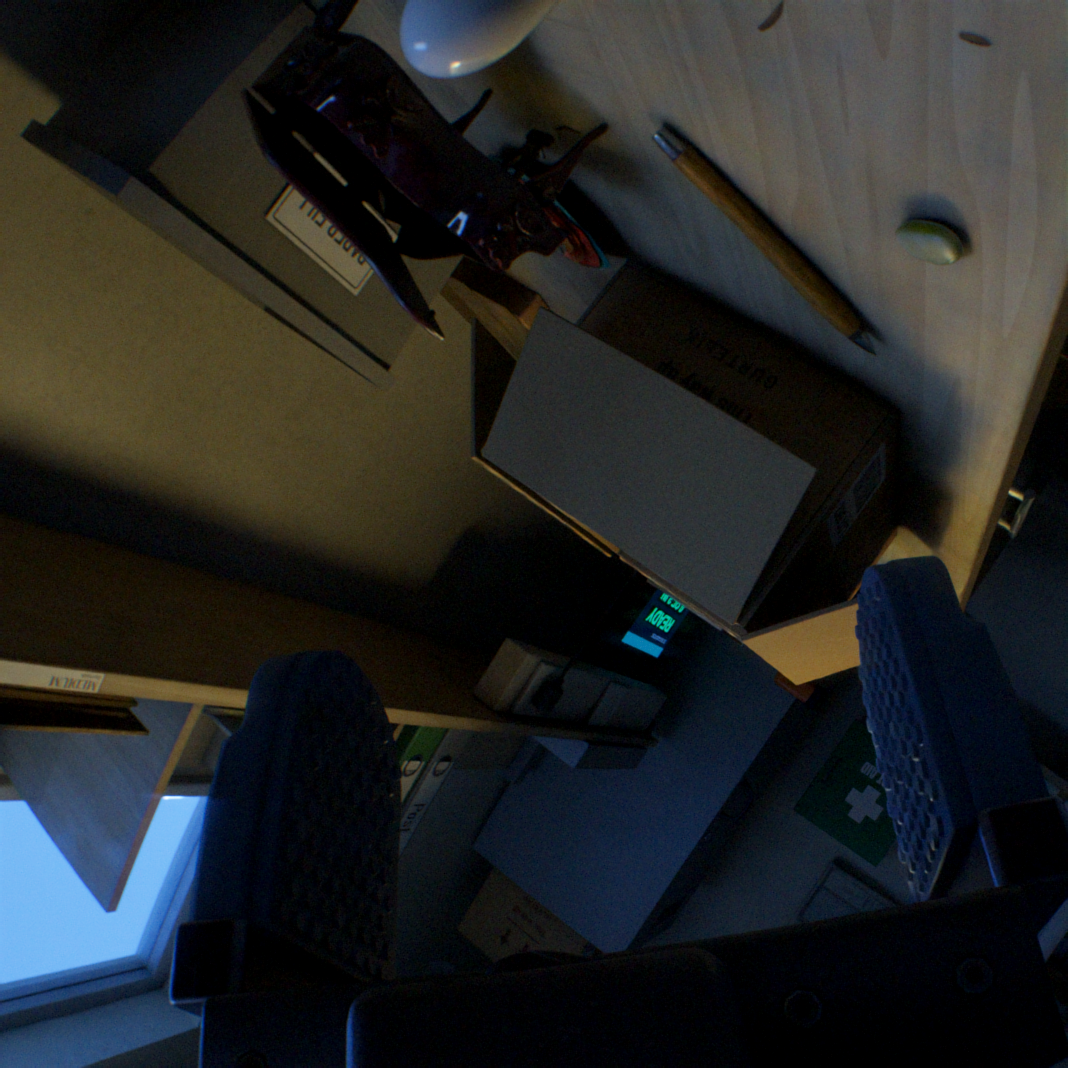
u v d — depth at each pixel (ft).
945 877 0.372
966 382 1.179
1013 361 1.036
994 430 1.277
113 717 1.510
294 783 0.325
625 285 1.471
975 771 0.332
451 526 3.673
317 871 0.330
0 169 1.033
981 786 0.329
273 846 0.301
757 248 1.065
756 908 8.384
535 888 5.967
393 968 0.395
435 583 3.829
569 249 1.422
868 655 0.442
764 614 1.510
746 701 5.926
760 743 5.907
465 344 2.981
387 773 0.433
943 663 0.359
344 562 3.125
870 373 1.363
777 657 1.722
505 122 1.139
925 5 0.533
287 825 0.314
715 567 1.399
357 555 3.177
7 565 1.352
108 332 1.592
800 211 0.976
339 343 1.533
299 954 0.313
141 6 1.066
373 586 3.397
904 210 0.849
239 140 1.024
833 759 7.990
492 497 3.832
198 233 1.059
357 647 2.881
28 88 0.964
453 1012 0.185
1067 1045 0.258
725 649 5.953
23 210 1.155
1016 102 0.593
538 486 1.447
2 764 1.783
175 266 1.662
